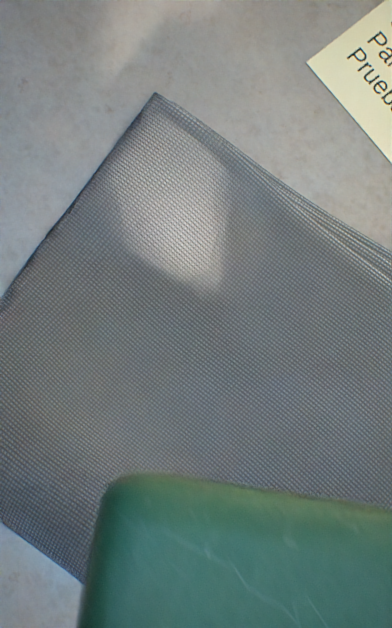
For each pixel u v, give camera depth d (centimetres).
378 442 58.9
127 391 59.3
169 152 61.2
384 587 8.7
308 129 62.1
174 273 60.3
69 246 60.6
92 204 61.0
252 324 59.9
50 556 58.0
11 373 58.1
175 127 61.4
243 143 62.0
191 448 58.9
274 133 62.1
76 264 60.4
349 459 58.8
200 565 8.7
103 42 62.8
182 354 59.8
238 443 59.1
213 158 61.1
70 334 59.4
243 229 60.5
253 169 61.0
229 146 61.2
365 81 62.4
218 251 60.4
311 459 58.8
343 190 61.6
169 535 8.7
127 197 60.9
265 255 60.3
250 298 60.1
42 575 58.8
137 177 61.0
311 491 58.6
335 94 62.3
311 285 60.1
